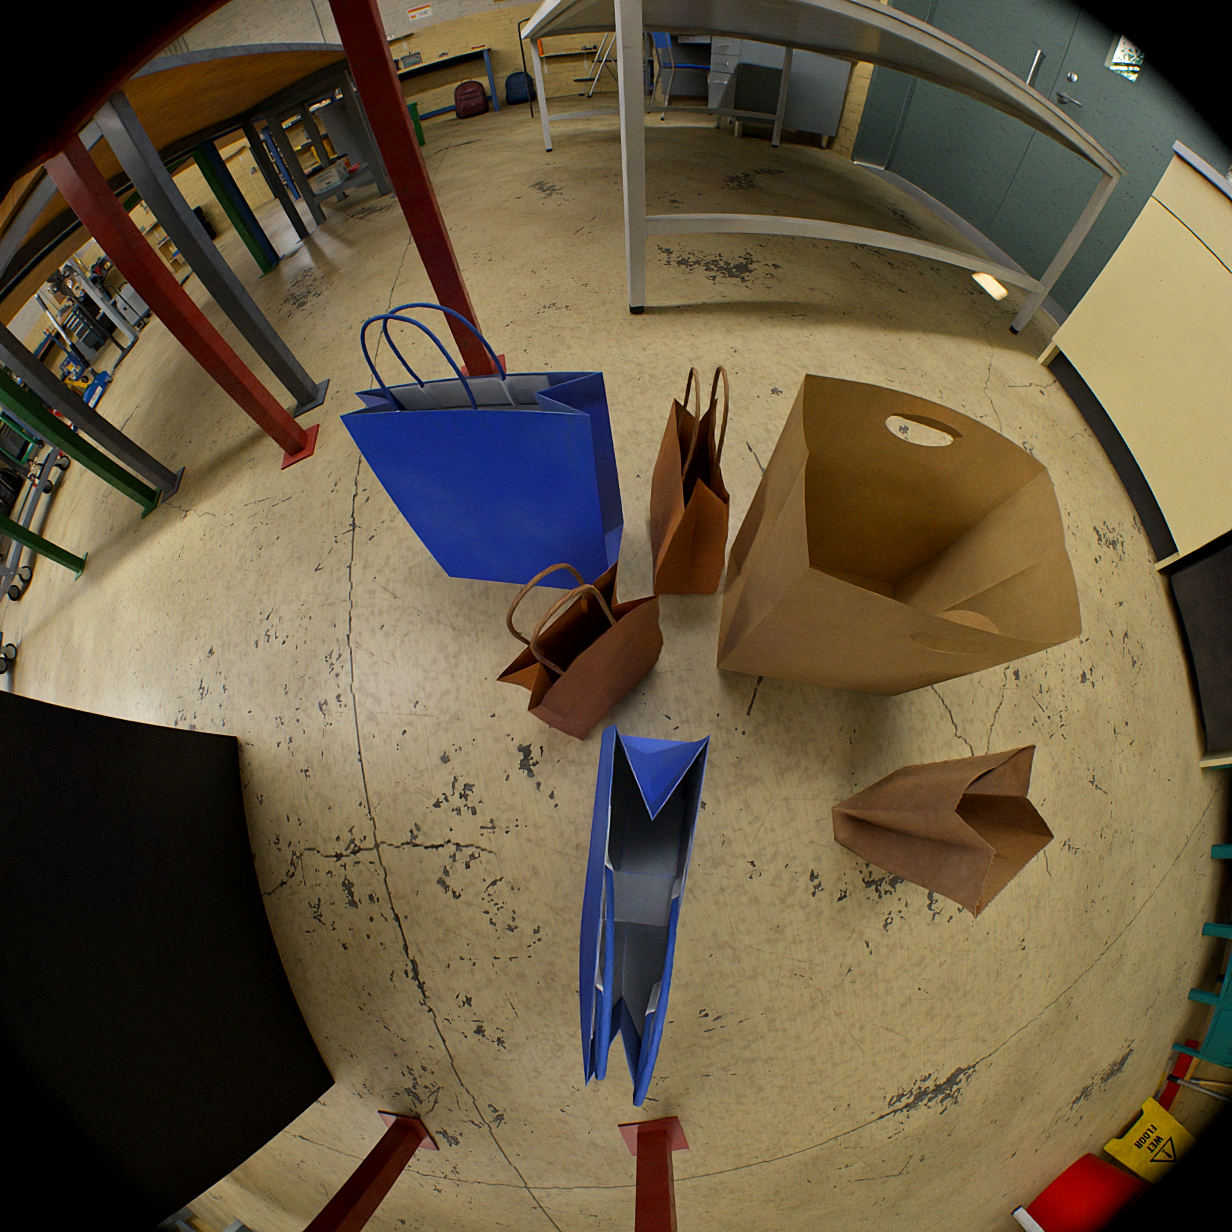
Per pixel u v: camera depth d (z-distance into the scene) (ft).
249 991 1.035
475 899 1.512
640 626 1.245
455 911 1.494
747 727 1.693
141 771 0.999
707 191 3.246
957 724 1.645
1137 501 1.953
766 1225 0.717
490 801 1.634
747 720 1.701
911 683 1.336
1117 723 1.548
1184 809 1.249
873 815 1.246
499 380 1.012
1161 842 1.230
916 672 1.127
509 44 4.965
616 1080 1.232
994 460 0.953
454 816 1.616
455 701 1.754
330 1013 1.281
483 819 1.612
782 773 1.634
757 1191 0.879
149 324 4.534
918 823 0.978
